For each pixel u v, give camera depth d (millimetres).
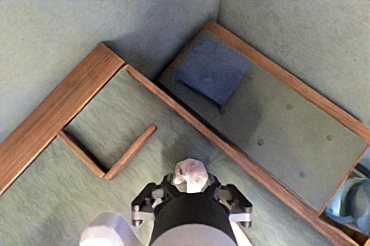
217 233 120
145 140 313
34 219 315
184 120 325
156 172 316
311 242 284
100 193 316
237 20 683
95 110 342
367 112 612
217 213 146
